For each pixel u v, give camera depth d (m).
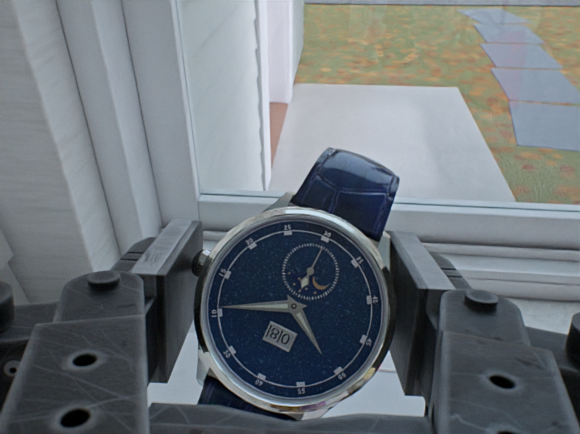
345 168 0.116
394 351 0.103
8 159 0.408
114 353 0.052
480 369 0.052
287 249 0.107
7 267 0.475
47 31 0.378
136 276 0.083
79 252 0.458
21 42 0.351
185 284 0.105
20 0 0.345
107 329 0.056
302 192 0.114
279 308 0.103
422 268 0.096
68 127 0.414
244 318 0.104
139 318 0.059
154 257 0.094
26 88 0.371
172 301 0.094
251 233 0.108
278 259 0.106
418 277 0.092
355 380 0.098
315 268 0.105
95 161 0.463
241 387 0.099
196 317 0.102
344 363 0.101
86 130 0.444
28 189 0.423
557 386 0.050
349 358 0.101
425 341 0.087
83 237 0.449
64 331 0.056
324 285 0.105
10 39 0.351
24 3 0.349
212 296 0.105
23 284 0.490
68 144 0.415
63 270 0.473
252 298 0.105
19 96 0.375
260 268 0.106
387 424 0.054
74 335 0.055
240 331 0.104
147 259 0.093
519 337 0.070
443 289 0.087
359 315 0.103
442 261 0.112
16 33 0.348
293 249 0.106
